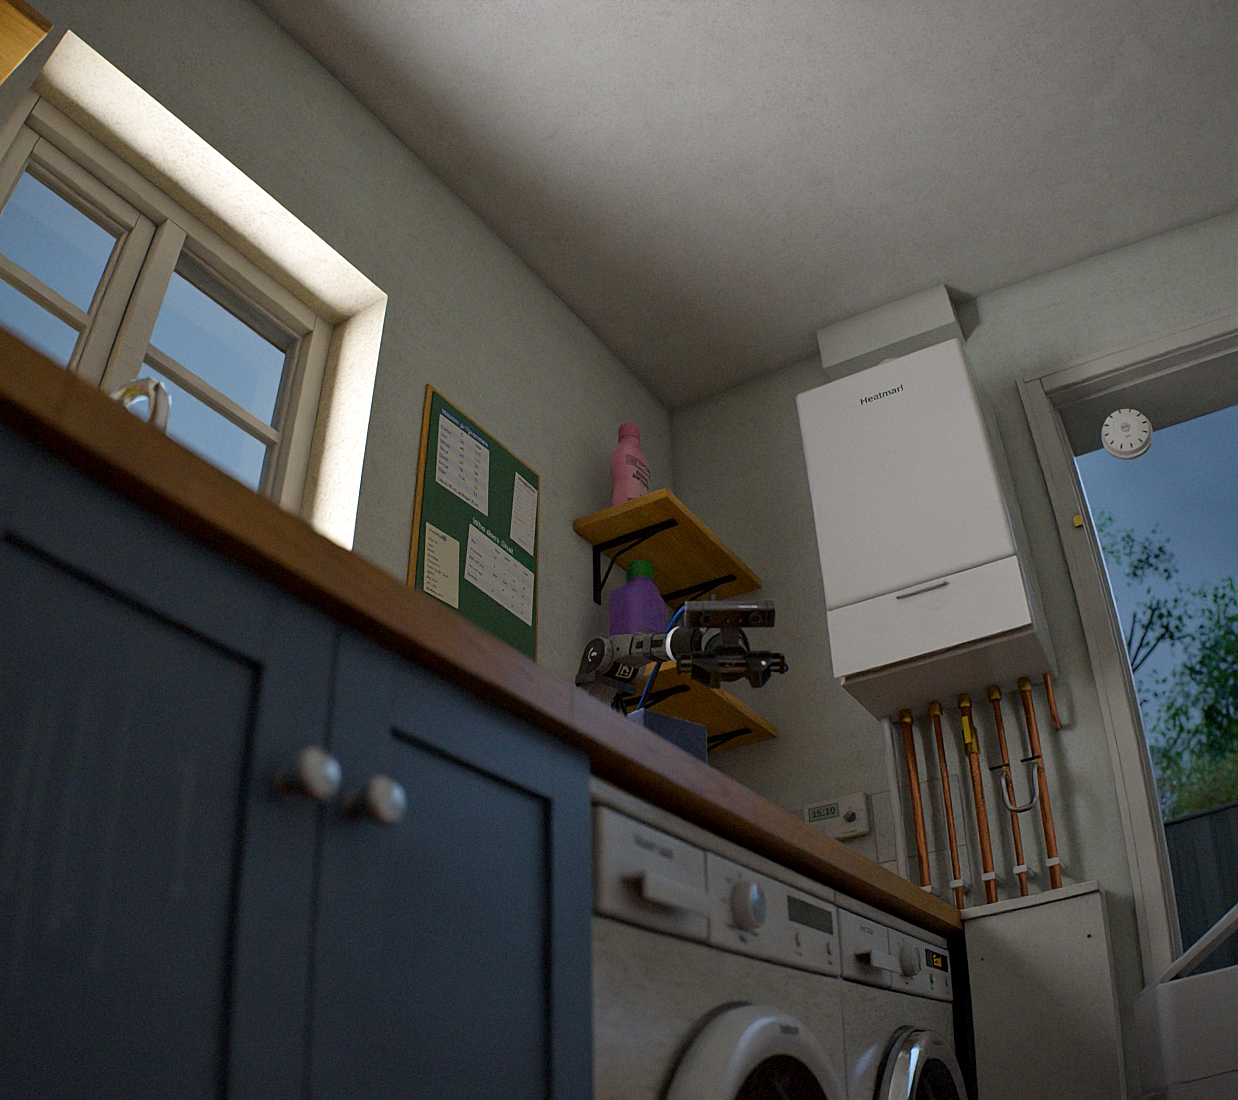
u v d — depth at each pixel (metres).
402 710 0.702
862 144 2.096
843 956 1.300
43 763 0.460
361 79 1.931
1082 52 1.821
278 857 0.568
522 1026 0.718
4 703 0.450
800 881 1.241
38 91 1.395
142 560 0.543
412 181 2.078
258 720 0.588
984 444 1.990
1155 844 1.747
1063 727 1.961
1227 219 2.156
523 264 2.411
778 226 2.319
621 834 0.911
